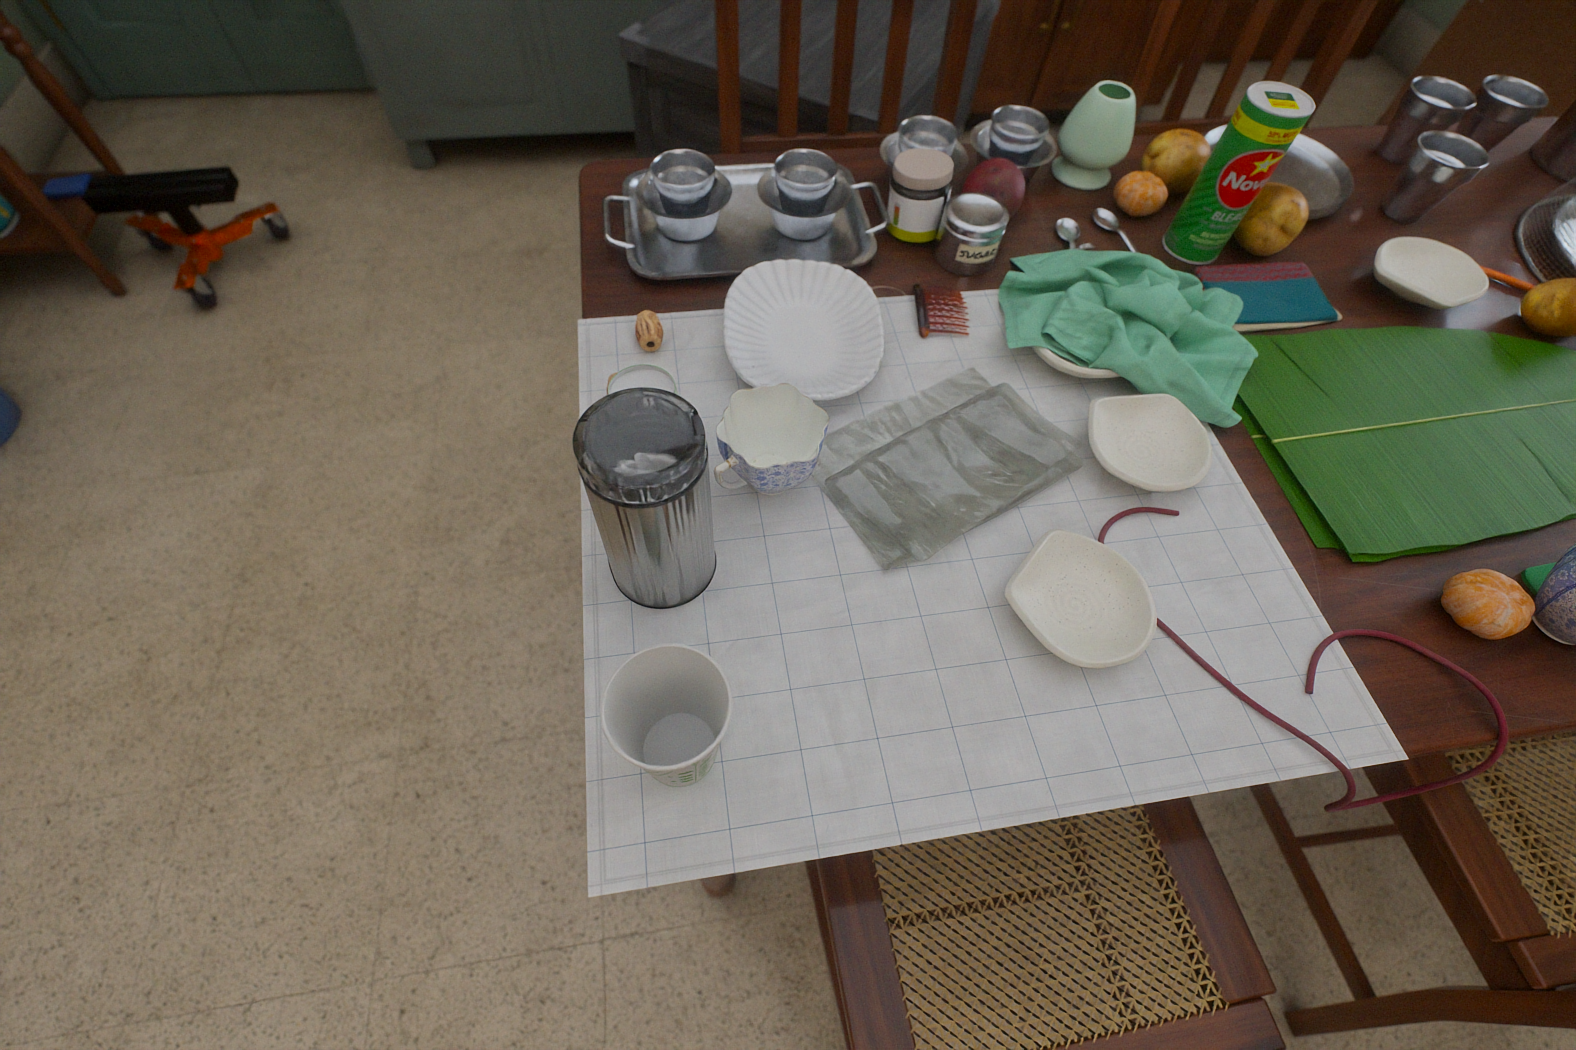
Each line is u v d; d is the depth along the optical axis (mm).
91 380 1660
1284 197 830
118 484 1517
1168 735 561
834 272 783
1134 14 2114
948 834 515
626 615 592
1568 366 792
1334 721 573
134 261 1873
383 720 1286
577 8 1829
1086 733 559
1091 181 935
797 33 1101
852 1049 692
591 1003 1081
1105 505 674
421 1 1765
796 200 813
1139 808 820
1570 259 873
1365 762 557
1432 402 754
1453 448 721
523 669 1347
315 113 2263
